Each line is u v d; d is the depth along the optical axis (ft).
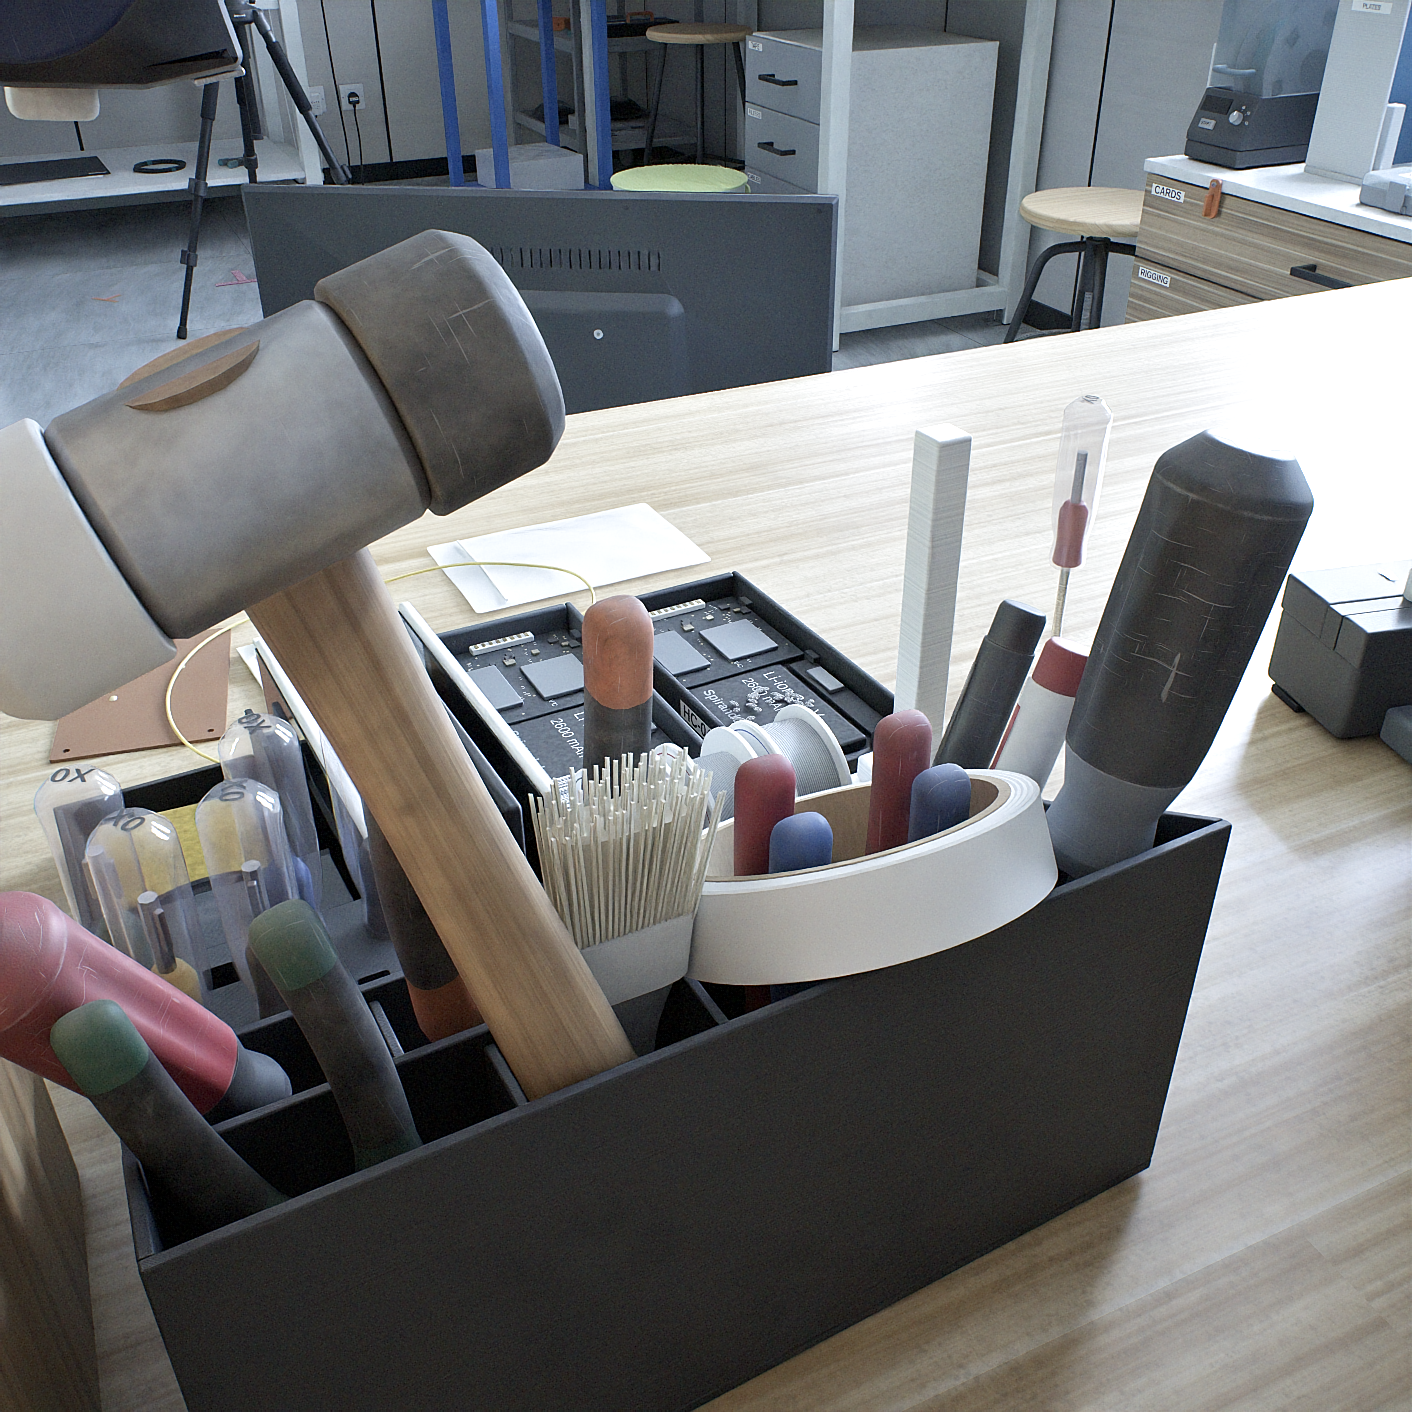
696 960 0.988
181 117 15.725
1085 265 9.040
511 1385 0.960
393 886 0.926
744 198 7.037
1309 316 3.599
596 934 0.912
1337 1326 1.162
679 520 2.545
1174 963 1.136
